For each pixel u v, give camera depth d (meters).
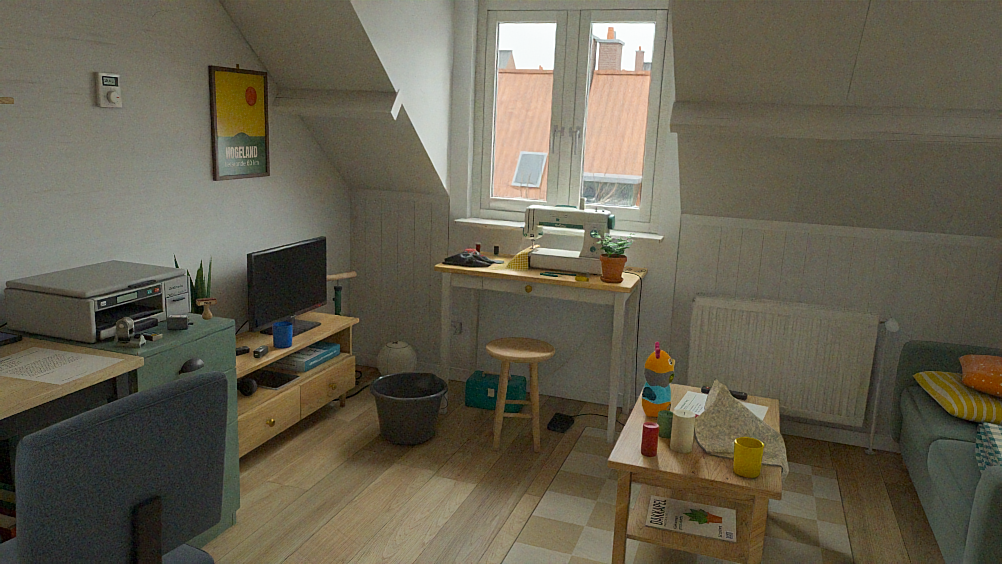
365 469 3.098
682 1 2.511
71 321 2.182
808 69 2.639
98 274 2.375
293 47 3.219
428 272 4.126
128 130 2.715
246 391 3.079
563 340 3.939
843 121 2.720
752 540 2.240
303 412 3.315
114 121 2.654
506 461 3.221
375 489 2.936
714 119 2.855
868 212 3.261
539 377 4.023
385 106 3.295
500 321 4.038
